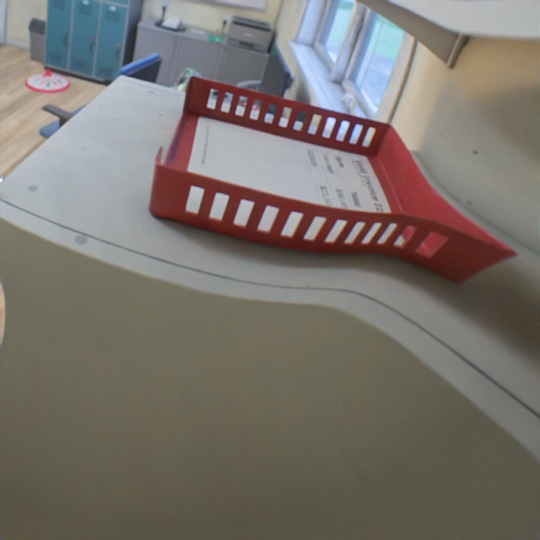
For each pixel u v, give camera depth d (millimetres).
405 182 404
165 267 281
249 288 269
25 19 4187
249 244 322
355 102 844
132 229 315
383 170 487
